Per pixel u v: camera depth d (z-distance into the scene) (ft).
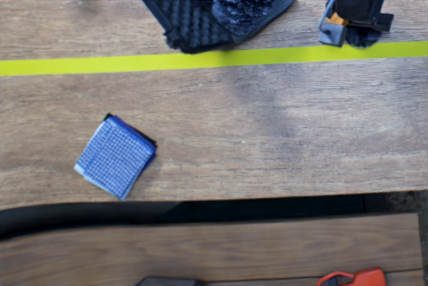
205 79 3.037
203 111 2.984
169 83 3.034
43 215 4.643
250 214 3.551
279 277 2.840
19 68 3.072
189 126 2.961
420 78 3.016
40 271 2.876
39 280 2.865
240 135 2.942
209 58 3.071
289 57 3.064
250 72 3.043
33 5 3.187
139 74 3.052
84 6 3.179
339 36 2.553
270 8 2.850
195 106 2.993
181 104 2.998
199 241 2.901
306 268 2.852
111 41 3.112
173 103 3.000
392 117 2.955
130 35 3.121
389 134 2.929
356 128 2.941
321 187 2.855
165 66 3.062
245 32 2.774
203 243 2.898
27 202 2.851
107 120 2.954
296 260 2.866
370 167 2.880
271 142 2.928
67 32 3.133
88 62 3.077
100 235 2.915
